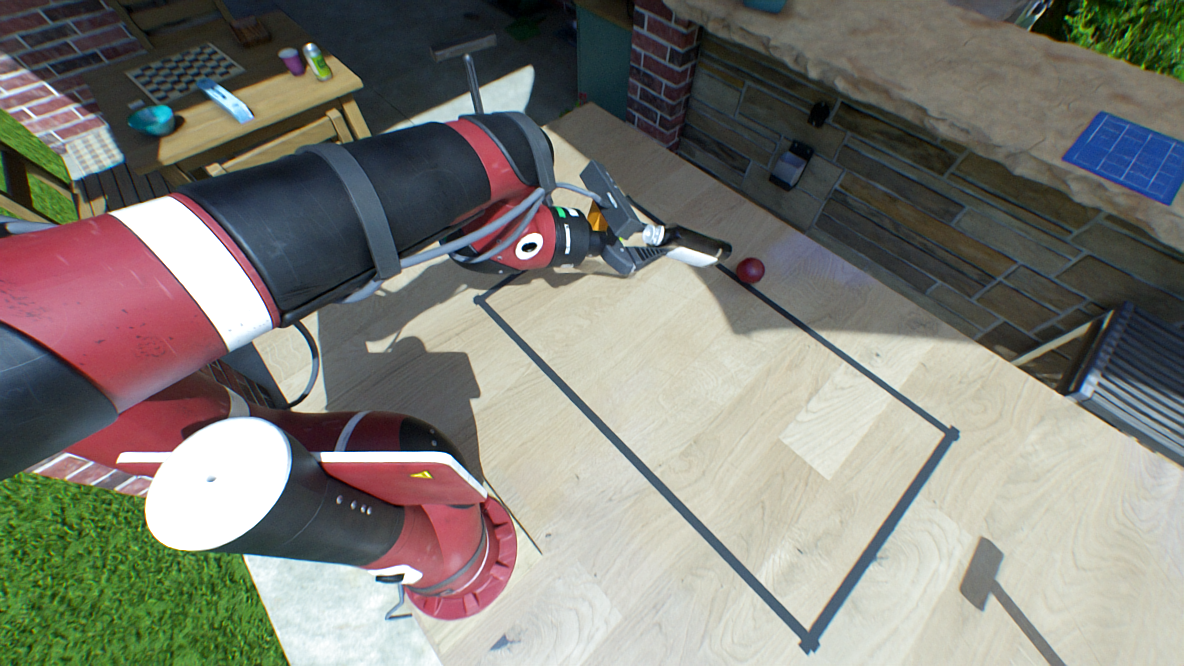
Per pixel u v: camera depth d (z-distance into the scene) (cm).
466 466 57.2
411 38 356.5
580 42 228.7
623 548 80.3
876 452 89.8
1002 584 77.4
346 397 96.0
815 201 188.7
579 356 101.6
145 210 21.4
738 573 78.2
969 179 142.9
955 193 147.9
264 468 26.8
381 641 143.3
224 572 153.6
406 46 349.6
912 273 174.8
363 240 27.4
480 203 35.3
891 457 89.3
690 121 213.6
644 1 181.6
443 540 54.8
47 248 18.6
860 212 175.9
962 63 127.6
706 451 89.8
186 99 179.1
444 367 100.0
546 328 105.7
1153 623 74.3
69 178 264.3
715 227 123.8
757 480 86.8
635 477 87.1
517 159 37.6
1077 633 73.6
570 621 74.3
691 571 78.3
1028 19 219.5
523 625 74.0
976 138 111.5
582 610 75.2
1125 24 260.4
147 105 176.8
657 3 177.6
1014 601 76.0
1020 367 165.0
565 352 102.2
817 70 131.3
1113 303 133.5
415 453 32.4
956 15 143.6
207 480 26.5
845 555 79.7
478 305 109.3
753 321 106.9
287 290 24.5
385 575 49.3
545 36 358.7
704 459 89.0
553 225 53.6
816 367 100.2
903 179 156.8
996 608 75.4
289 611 147.7
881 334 104.9
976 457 89.3
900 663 71.4
